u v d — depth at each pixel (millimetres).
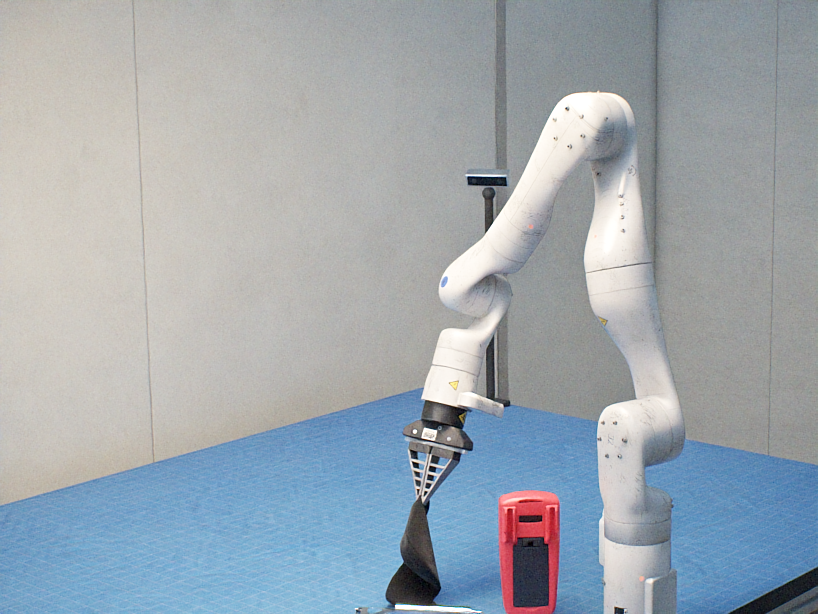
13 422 3135
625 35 4430
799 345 4402
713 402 4598
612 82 4410
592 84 4347
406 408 3673
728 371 4553
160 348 3378
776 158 4364
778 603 2598
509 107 4108
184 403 3441
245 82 3467
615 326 2360
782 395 4457
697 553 2747
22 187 3093
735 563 2698
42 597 2603
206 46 3380
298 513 2983
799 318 4390
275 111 3538
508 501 2449
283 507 3018
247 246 3522
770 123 4360
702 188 4520
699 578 2636
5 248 3080
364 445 3397
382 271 3836
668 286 4636
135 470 3254
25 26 3059
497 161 4092
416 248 3913
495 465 3247
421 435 2517
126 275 3294
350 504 3028
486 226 3598
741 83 4397
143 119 3282
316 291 3687
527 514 2450
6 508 3036
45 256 3147
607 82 4394
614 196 2383
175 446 3436
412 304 3925
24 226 3105
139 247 3310
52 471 3214
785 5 4282
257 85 3493
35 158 3107
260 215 3539
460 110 3975
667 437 2342
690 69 4489
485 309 2523
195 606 2557
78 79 3158
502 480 3152
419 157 3886
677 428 2352
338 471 3226
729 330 4532
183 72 3343
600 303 2356
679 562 2707
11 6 3032
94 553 2796
